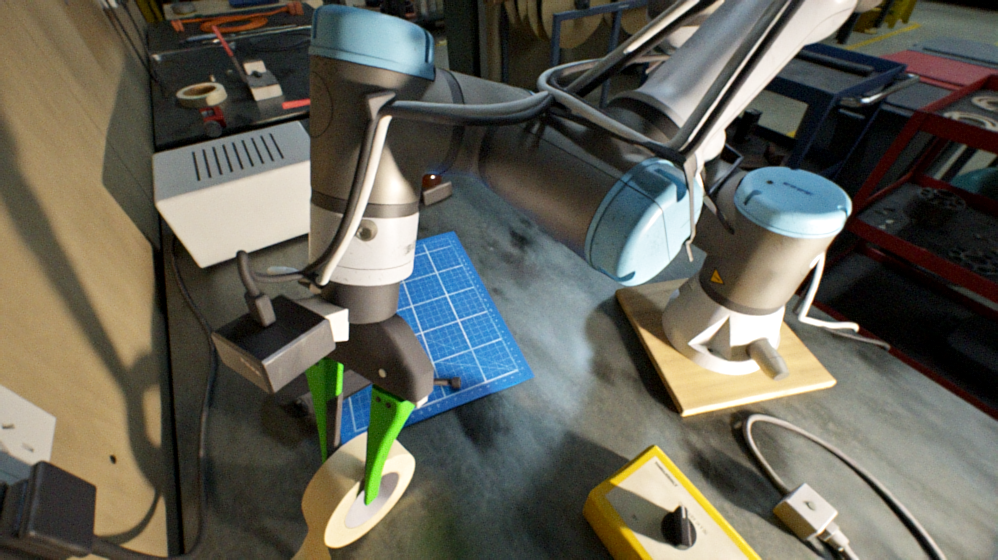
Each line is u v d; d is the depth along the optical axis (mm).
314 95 206
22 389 291
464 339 518
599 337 522
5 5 535
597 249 196
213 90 1117
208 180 566
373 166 201
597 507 336
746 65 169
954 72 1695
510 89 262
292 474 407
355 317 251
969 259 1240
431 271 608
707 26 214
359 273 233
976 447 418
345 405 455
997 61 1785
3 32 497
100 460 335
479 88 245
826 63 1461
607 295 574
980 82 1275
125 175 690
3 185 370
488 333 525
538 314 550
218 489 397
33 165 432
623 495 339
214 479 404
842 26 4370
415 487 397
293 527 373
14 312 316
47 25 648
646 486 343
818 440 420
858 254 1771
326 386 305
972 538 361
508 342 514
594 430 435
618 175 188
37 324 334
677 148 175
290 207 627
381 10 4764
